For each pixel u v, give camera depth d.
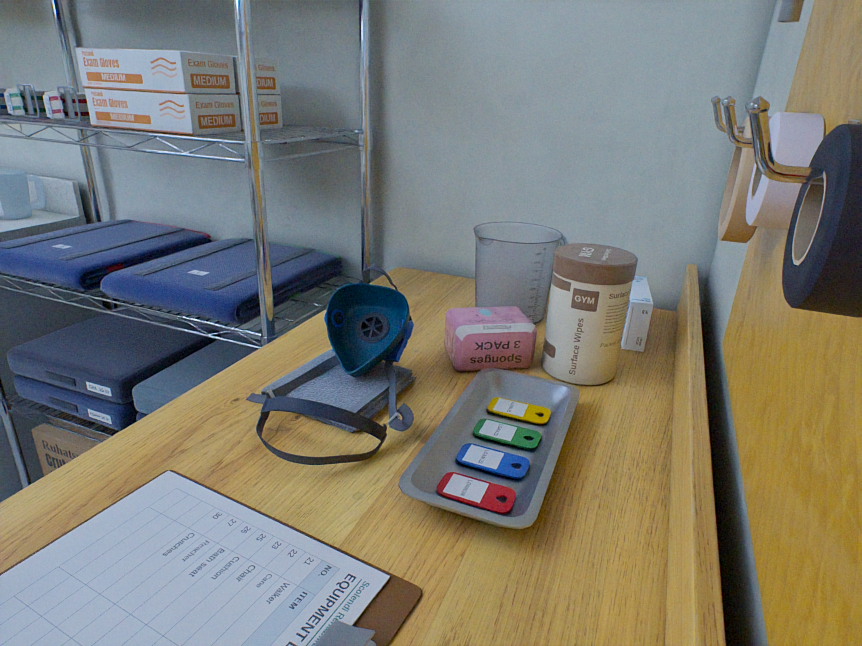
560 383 0.769
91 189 1.601
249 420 0.712
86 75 1.015
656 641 0.447
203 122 0.987
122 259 1.273
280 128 1.183
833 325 0.295
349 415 0.623
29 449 1.658
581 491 0.610
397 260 1.358
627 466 0.654
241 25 0.836
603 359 0.812
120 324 1.594
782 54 0.741
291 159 1.373
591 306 0.778
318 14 1.221
